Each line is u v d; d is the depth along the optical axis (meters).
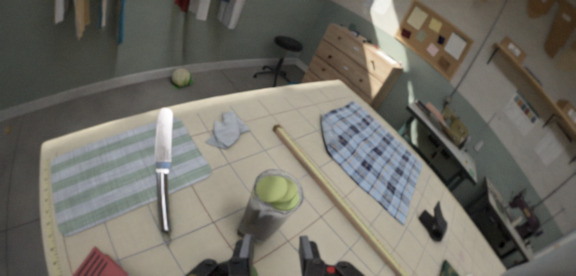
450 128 1.532
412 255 0.435
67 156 0.280
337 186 0.535
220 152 0.481
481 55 1.394
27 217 0.513
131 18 1.276
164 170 0.370
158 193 0.331
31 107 0.889
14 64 0.611
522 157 1.190
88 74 1.268
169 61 1.887
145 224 0.294
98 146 0.340
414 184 0.663
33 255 0.423
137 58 1.592
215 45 2.143
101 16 0.807
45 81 0.923
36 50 0.727
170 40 1.727
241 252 0.141
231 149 0.499
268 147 0.548
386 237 0.460
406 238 0.474
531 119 1.065
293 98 0.757
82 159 0.299
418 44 1.917
